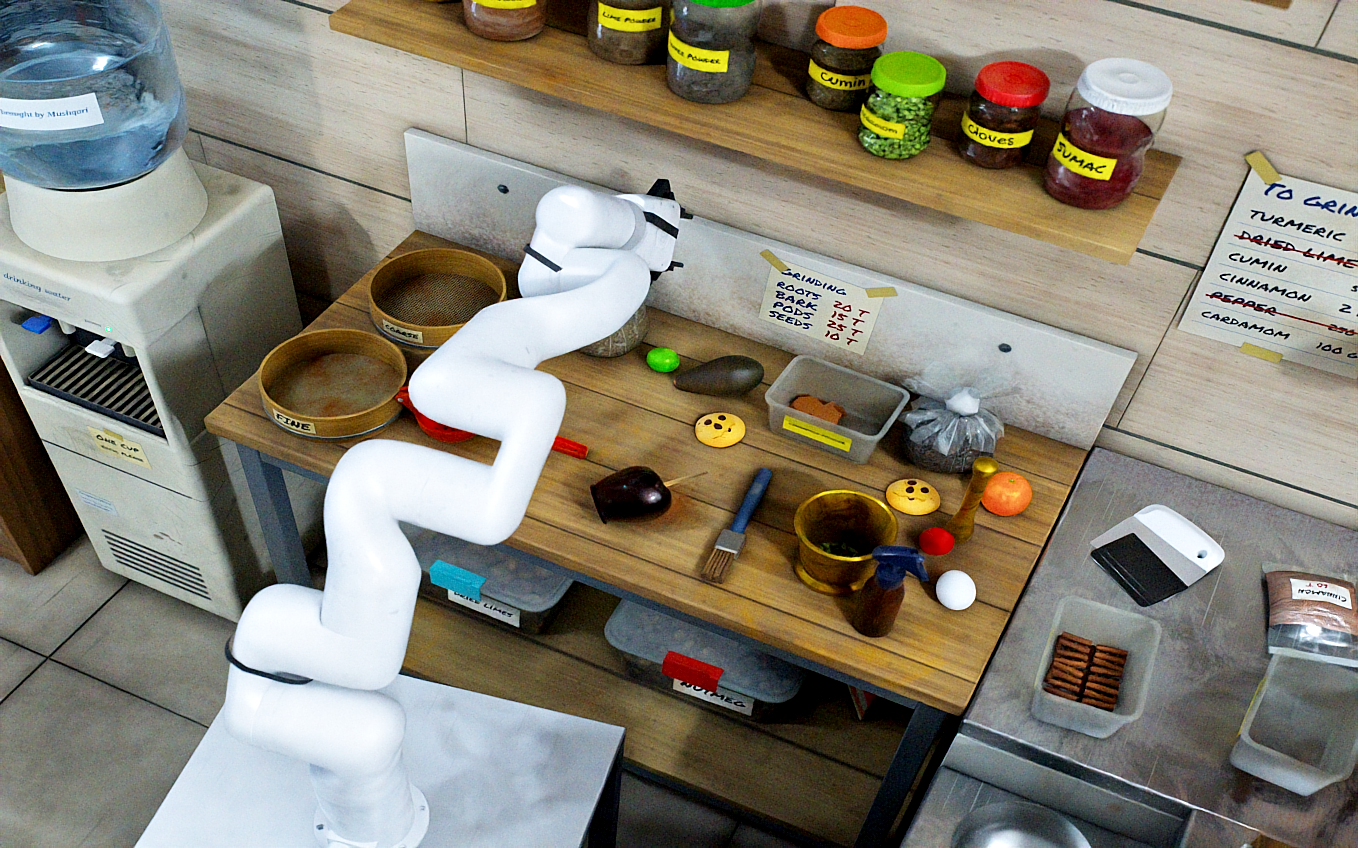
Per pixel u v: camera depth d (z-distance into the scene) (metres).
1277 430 1.779
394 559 1.364
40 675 2.563
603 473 1.836
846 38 1.480
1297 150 1.483
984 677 1.657
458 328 1.937
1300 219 1.538
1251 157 1.506
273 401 1.817
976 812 1.601
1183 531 1.793
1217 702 1.651
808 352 1.995
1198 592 1.760
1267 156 1.502
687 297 2.012
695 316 2.035
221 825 1.656
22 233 1.980
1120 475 1.888
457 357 1.401
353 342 1.933
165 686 2.563
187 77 2.129
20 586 2.692
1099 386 1.818
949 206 1.469
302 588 1.435
